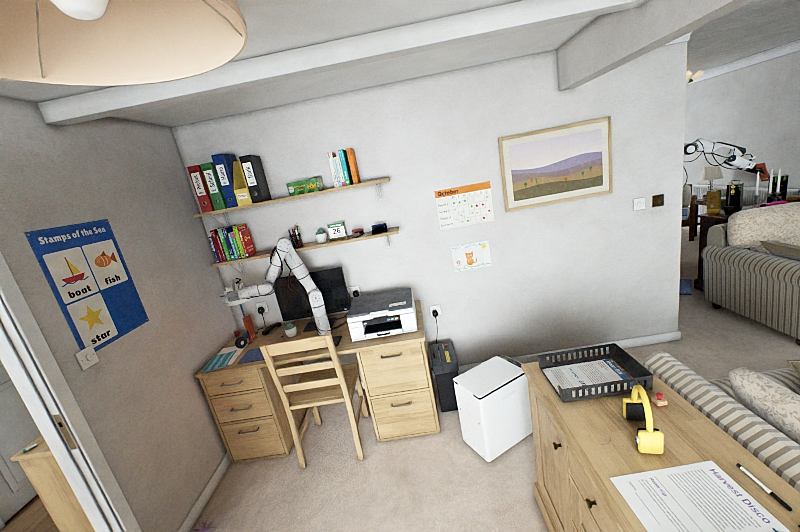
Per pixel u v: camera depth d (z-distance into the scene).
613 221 2.668
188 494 2.069
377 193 2.618
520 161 2.541
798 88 3.982
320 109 2.463
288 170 2.576
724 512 0.869
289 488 2.177
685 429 1.123
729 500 0.894
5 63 0.408
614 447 1.107
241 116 2.477
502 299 2.843
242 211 2.658
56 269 1.543
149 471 1.834
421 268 2.775
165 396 2.026
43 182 1.554
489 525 1.737
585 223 2.673
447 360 2.507
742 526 0.833
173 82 1.560
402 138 2.513
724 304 3.111
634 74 2.396
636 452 1.076
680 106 2.449
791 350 2.546
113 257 1.841
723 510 0.874
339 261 2.762
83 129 1.798
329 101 2.449
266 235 2.707
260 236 2.710
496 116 2.471
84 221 1.715
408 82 2.414
